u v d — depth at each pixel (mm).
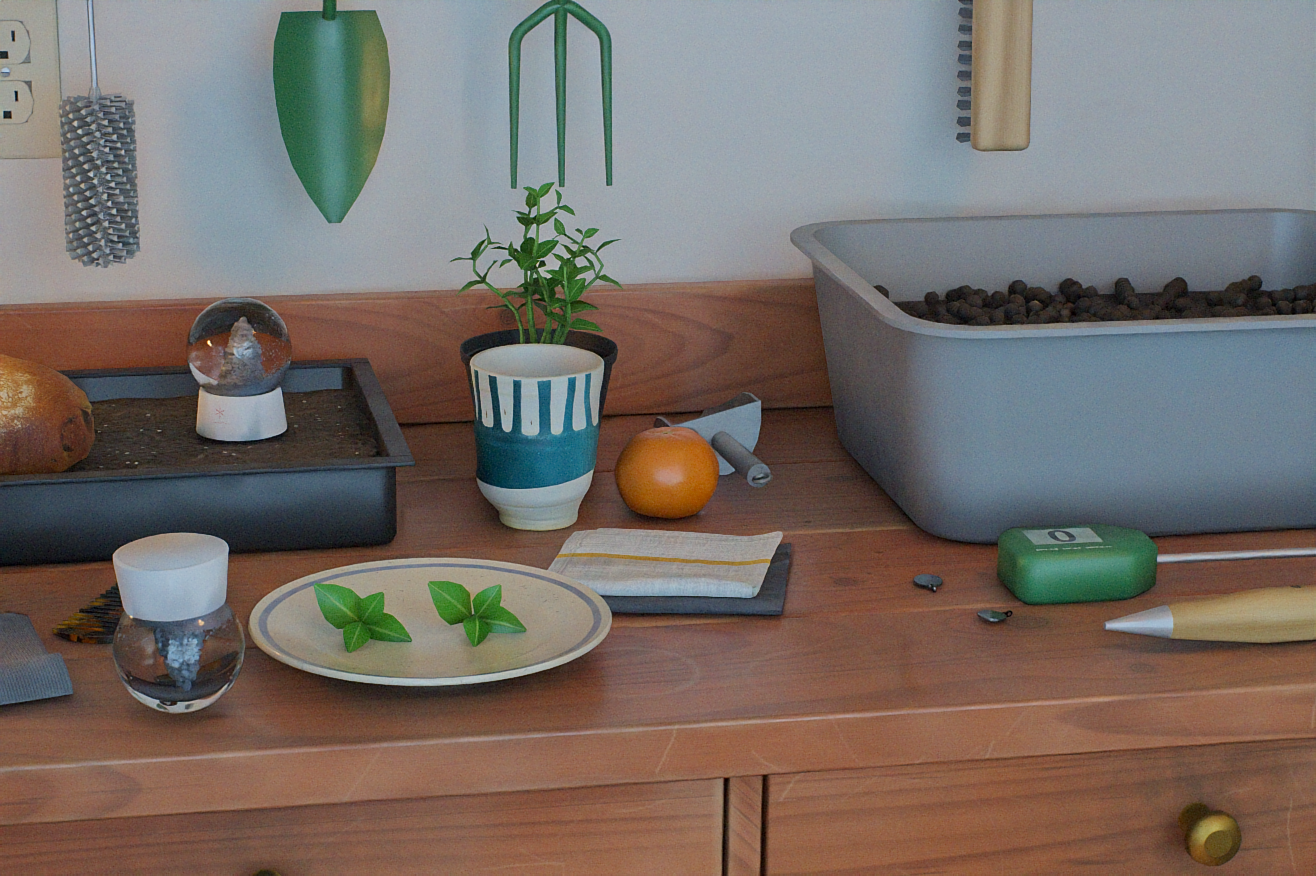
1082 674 1428
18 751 1313
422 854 1379
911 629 1491
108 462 1644
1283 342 1609
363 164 1788
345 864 1373
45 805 1305
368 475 1601
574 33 1859
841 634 1482
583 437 1635
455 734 1340
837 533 1652
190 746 1322
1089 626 1499
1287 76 1966
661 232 1909
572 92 1870
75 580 1554
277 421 1695
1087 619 1510
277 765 1322
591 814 1391
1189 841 1430
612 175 1891
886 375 1661
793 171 1915
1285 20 1954
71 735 1333
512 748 1343
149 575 1317
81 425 1623
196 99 1822
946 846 1435
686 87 1884
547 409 1615
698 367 1899
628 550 1587
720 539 1609
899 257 1854
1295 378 1620
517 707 1375
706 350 1896
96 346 1814
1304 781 1466
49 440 1602
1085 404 1601
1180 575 1584
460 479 1751
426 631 1455
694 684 1408
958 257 1862
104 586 1545
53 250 1831
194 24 1809
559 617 1457
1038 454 1609
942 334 1561
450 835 1379
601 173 1889
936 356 1582
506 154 1872
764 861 1420
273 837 1361
